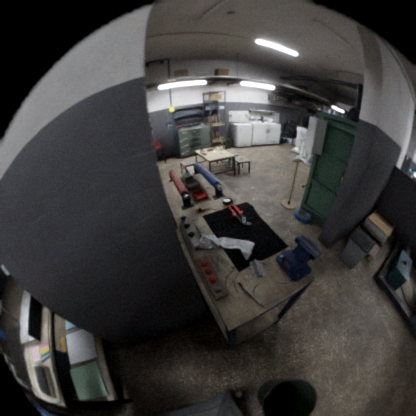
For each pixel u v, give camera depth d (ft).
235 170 11.528
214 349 4.076
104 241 1.560
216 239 2.885
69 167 0.816
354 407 2.186
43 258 1.034
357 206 5.321
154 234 1.927
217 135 13.769
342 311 4.638
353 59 2.680
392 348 3.193
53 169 0.690
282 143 18.202
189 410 2.487
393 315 4.090
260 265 2.654
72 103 0.420
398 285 4.532
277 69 10.707
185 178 4.527
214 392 3.196
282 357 3.863
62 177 0.815
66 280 1.450
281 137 17.460
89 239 1.412
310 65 6.948
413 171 15.475
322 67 6.459
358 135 3.178
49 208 0.859
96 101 0.585
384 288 4.841
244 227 3.245
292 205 8.479
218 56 7.450
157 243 2.045
